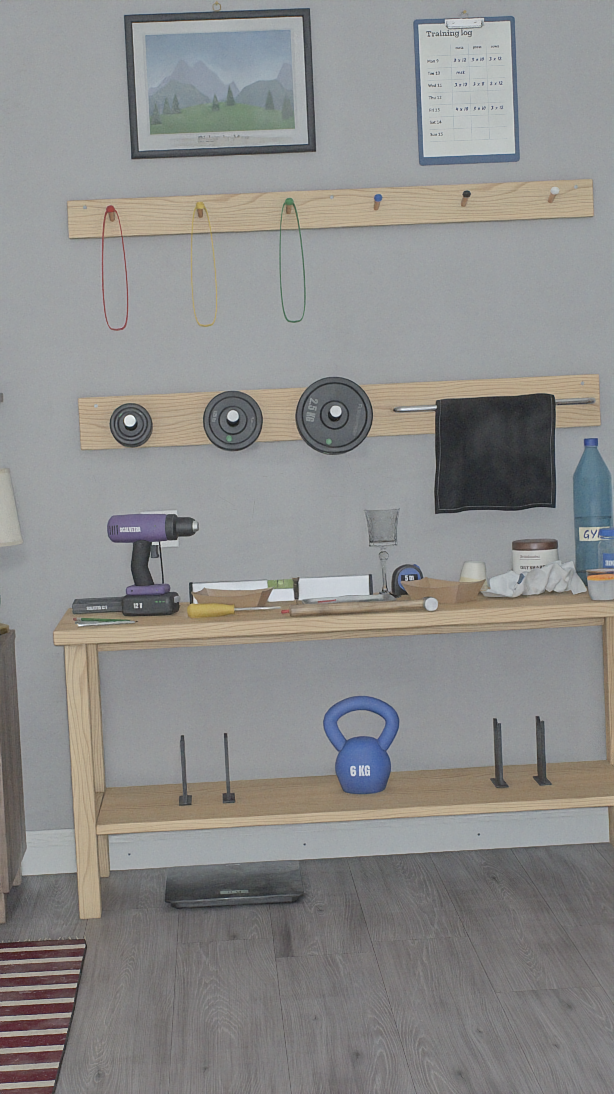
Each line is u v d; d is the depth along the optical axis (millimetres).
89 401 4350
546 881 4171
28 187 4323
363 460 4411
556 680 4475
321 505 4415
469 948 3705
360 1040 3214
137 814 4112
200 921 3982
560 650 4470
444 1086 2986
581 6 4350
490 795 4138
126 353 4365
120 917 4040
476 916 3924
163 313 4361
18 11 4290
